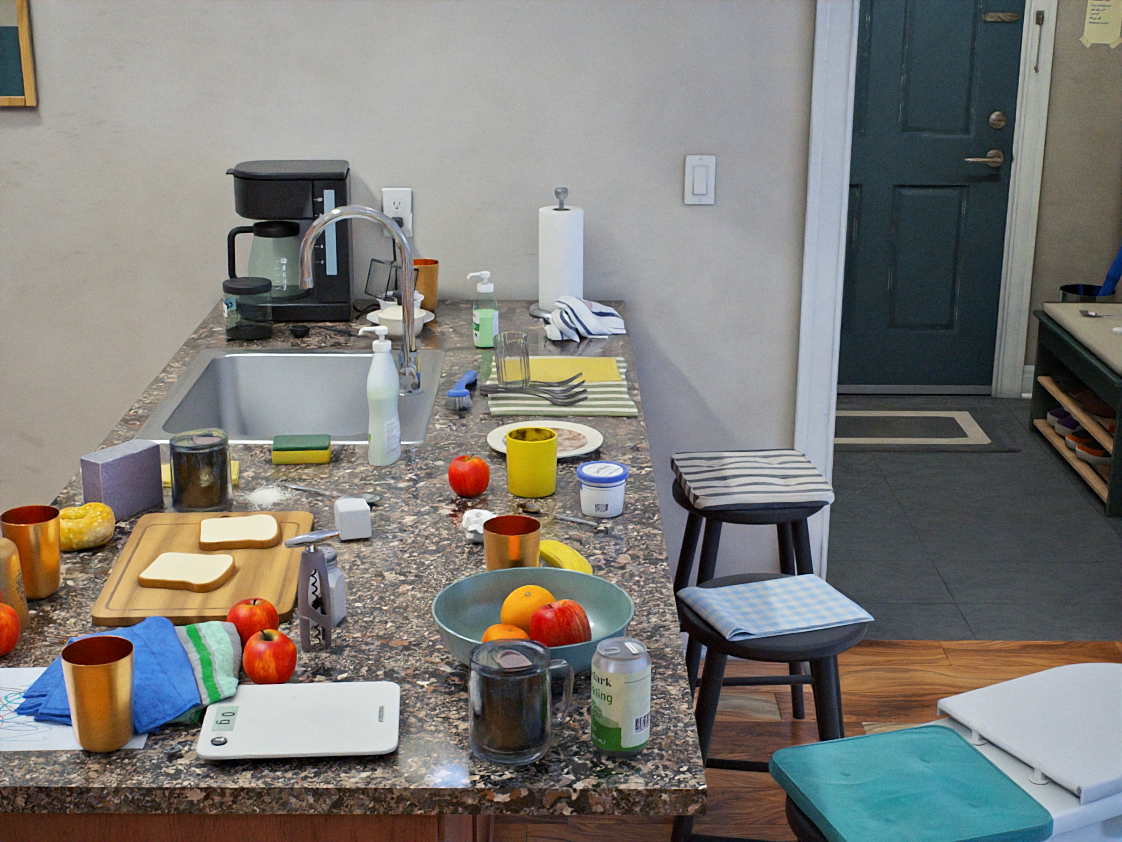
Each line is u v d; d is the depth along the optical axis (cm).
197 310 394.3
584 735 189.5
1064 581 468.3
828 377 398.9
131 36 375.2
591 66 377.7
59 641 211.3
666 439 404.5
